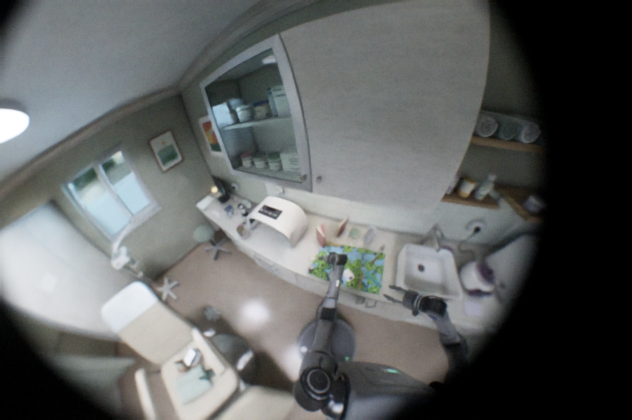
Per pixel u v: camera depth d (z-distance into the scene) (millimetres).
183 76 1156
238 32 594
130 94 804
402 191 276
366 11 107
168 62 710
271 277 1301
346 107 318
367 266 487
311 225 996
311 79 339
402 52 116
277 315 801
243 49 692
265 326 695
